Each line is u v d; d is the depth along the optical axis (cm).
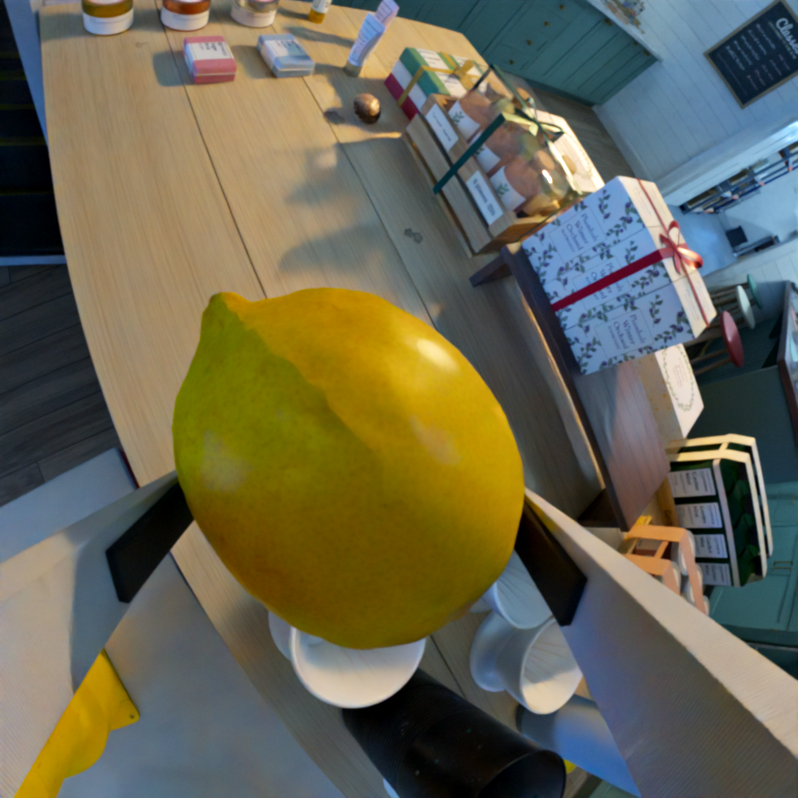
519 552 6.5
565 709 35.5
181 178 35.4
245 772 31.6
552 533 5.8
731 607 183.4
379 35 42.9
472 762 18.5
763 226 446.4
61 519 30.2
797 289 214.6
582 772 137.5
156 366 31.4
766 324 249.9
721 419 146.8
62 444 82.7
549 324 43.8
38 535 28.7
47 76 28.6
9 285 80.4
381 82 53.3
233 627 29.7
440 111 44.3
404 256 46.7
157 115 35.0
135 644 30.8
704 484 55.0
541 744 35.4
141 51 35.0
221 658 34.4
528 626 34.0
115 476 33.8
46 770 13.8
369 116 47.2
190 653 33.1
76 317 89.6
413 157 51.8
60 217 28.6
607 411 46.0
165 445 30.6
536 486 49.0
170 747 29.0
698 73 214.9
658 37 222.4
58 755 15.8
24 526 28.1
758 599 173.4
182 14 35.5
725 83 201.3
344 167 45.6
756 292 234.2
